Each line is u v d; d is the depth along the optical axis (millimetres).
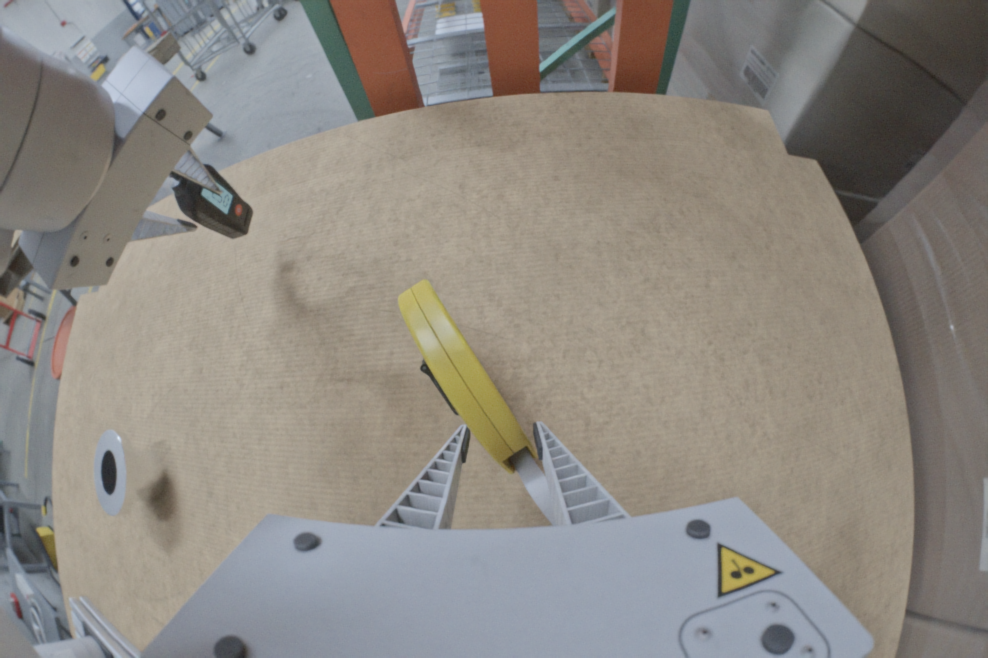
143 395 322
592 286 297
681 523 69
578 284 299
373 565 63
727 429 248
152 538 265
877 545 183
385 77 366
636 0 267
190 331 338
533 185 337
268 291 336
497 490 257
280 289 335
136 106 90
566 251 310
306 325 317
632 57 341
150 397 320
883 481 202
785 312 270
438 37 806
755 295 278
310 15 359
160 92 94
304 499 268
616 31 318
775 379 254
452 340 161
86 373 355
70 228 89
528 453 202
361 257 333
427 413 280
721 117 340
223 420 298
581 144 349
